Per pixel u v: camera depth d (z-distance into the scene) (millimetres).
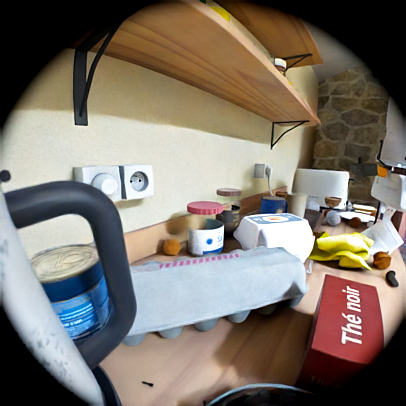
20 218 96
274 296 264
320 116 1701
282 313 280
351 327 160
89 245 244
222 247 459
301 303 299
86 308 195
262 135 841
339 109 1590
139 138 390
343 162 1674
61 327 119
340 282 230
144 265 254
